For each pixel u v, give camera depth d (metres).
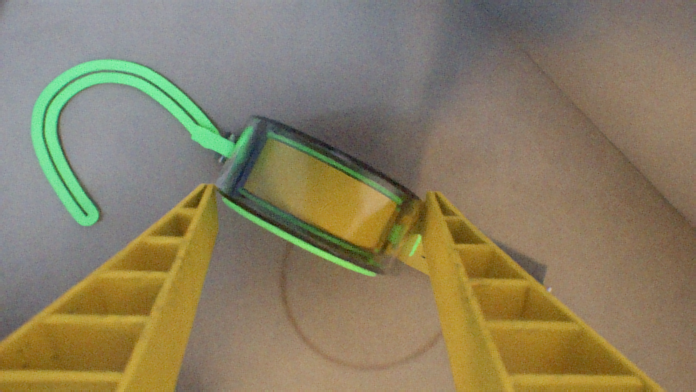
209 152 0.180
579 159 0.200
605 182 0.201
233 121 0.181
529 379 0.091
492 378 0.094
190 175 0.179
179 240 0.124
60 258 0.174
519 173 0.196
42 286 0.174
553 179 0.198
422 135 0.190
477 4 0.191
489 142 0.194
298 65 0.183
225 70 0.180
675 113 0.158
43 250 0.174
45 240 0.174
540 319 0.116
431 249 0.147
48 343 0.100
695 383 0.210
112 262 0.114
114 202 0.176
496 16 0.187
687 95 0.148
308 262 0.186
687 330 0.209
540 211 0.198
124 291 0.112
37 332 0.097
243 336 0.184
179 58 0.177
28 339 0.095
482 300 0.118
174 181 0.179
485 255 0.130
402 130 0.189
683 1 0.123
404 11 0.188
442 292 0.133
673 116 0.160
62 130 0.173
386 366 0.192
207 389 0.183
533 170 0.197
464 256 0.130
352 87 0.186
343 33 0.185
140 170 0.177
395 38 0.188
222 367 0.183
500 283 0.116
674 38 0.134
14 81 0.170
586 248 0.201
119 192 0.176
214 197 0.151
